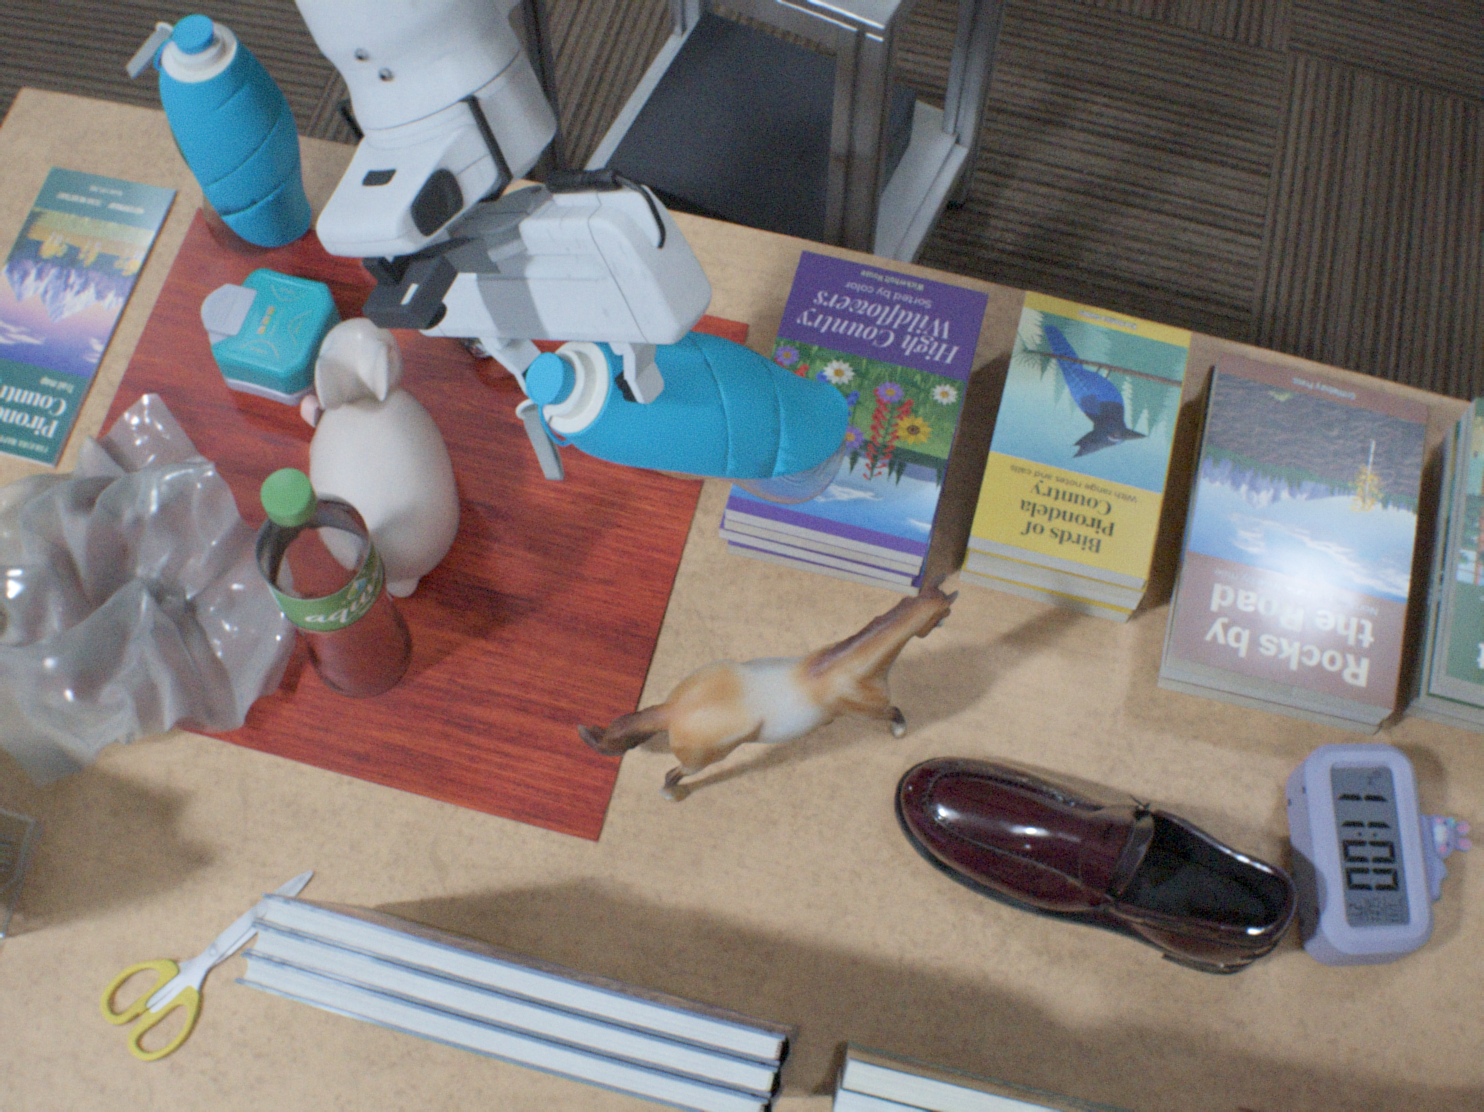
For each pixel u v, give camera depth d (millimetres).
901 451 1246
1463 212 2350
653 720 1120
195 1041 1152
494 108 895
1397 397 1271
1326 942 1141
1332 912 1138
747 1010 1150
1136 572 1202
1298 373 1276
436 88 880
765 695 1113
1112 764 1227
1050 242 2320
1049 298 1279
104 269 1363
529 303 976
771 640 1259
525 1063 937
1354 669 1194
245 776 1220
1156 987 1170
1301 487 1243
